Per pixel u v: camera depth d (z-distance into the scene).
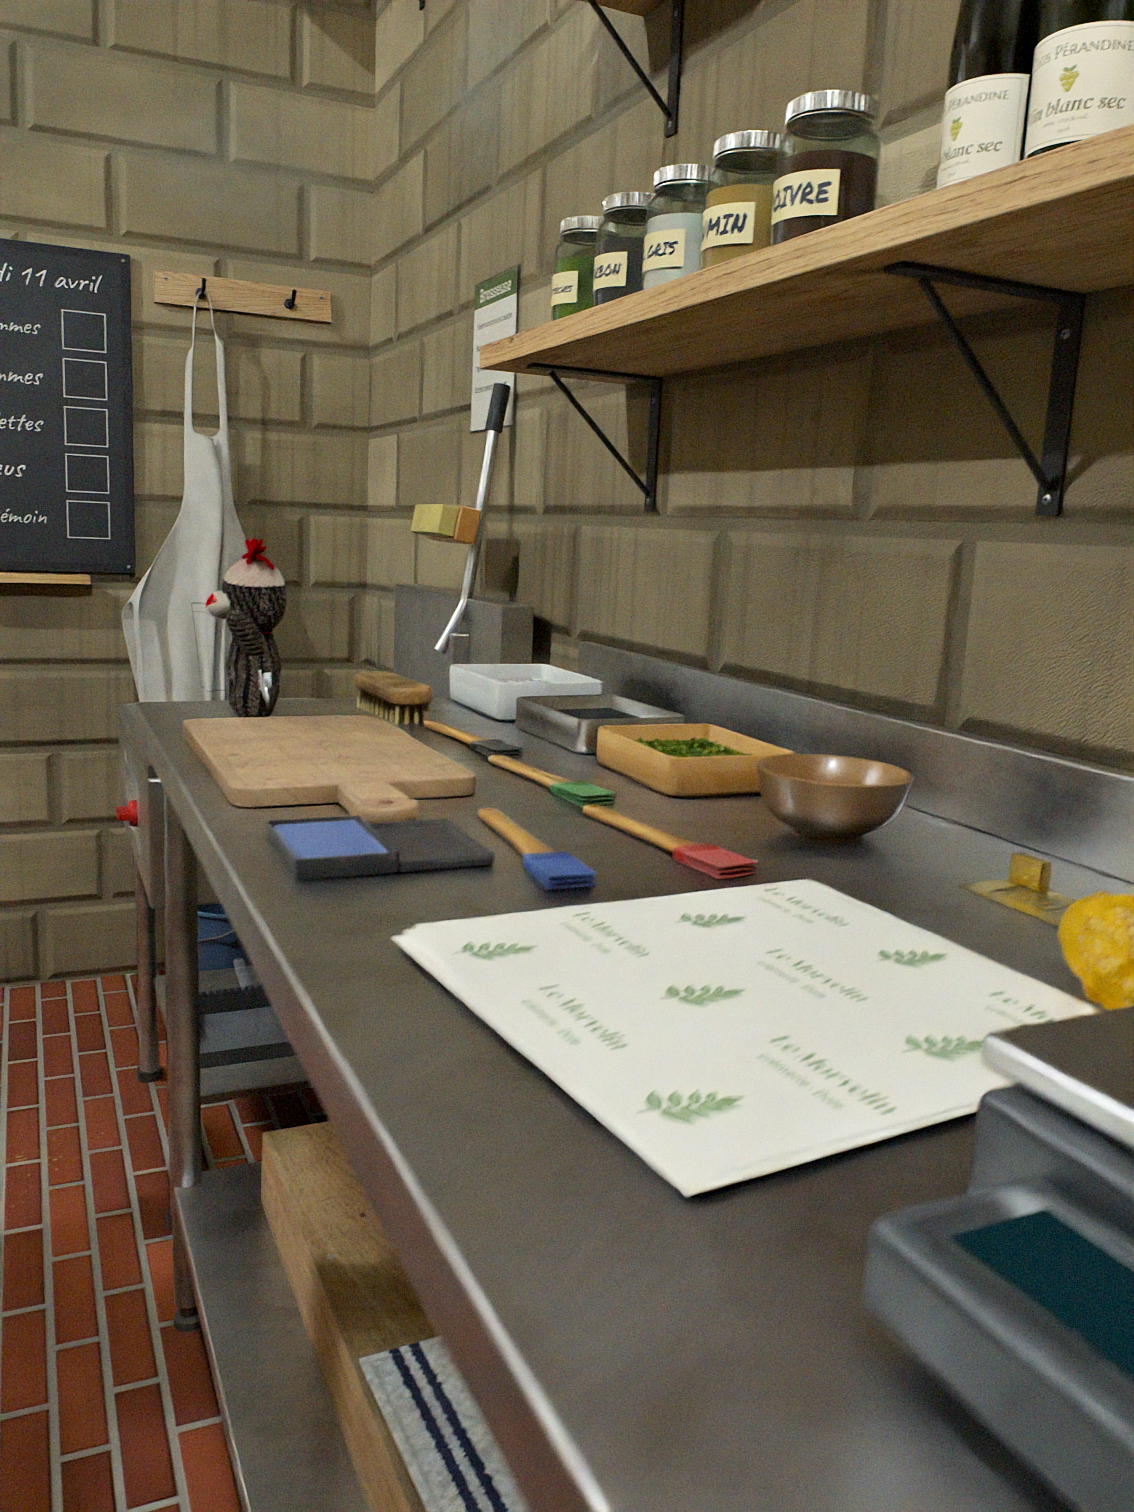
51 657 2.675
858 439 1.201
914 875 0.879
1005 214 0.729
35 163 2.480
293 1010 0.624
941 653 1.103
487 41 2.087
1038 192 0.702
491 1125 0.482
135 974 2.878
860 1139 0.477
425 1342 1.147
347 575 2.925
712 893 0.798
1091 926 0.624
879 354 1.167
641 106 1.587
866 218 0.846
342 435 2.856
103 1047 2.478
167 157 2.583
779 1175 0.454
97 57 2.491
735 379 1.403
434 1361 1.121
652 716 1.405
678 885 0.826
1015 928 0.766
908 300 0.998
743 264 0.991
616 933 0.709
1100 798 0.907
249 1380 1.238
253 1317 1.337
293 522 2.845
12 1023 2.571
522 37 1.944
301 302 2.743
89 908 2.813
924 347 1.108
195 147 2.602
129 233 2.580
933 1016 0.605
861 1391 0.339
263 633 1.419
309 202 2.724
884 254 0.844
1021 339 1.000
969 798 1.035
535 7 1.892
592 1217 0.420
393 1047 0.549
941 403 1.091
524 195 1.959
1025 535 1.005
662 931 0.716
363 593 2.950
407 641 2.343
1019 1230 0.344
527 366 1.501
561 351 1.379
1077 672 0.960
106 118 2.519
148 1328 1.629
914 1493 0.303
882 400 1.165
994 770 1.007
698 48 1.451
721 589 1.448
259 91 2.635
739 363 1.394
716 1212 0.427
